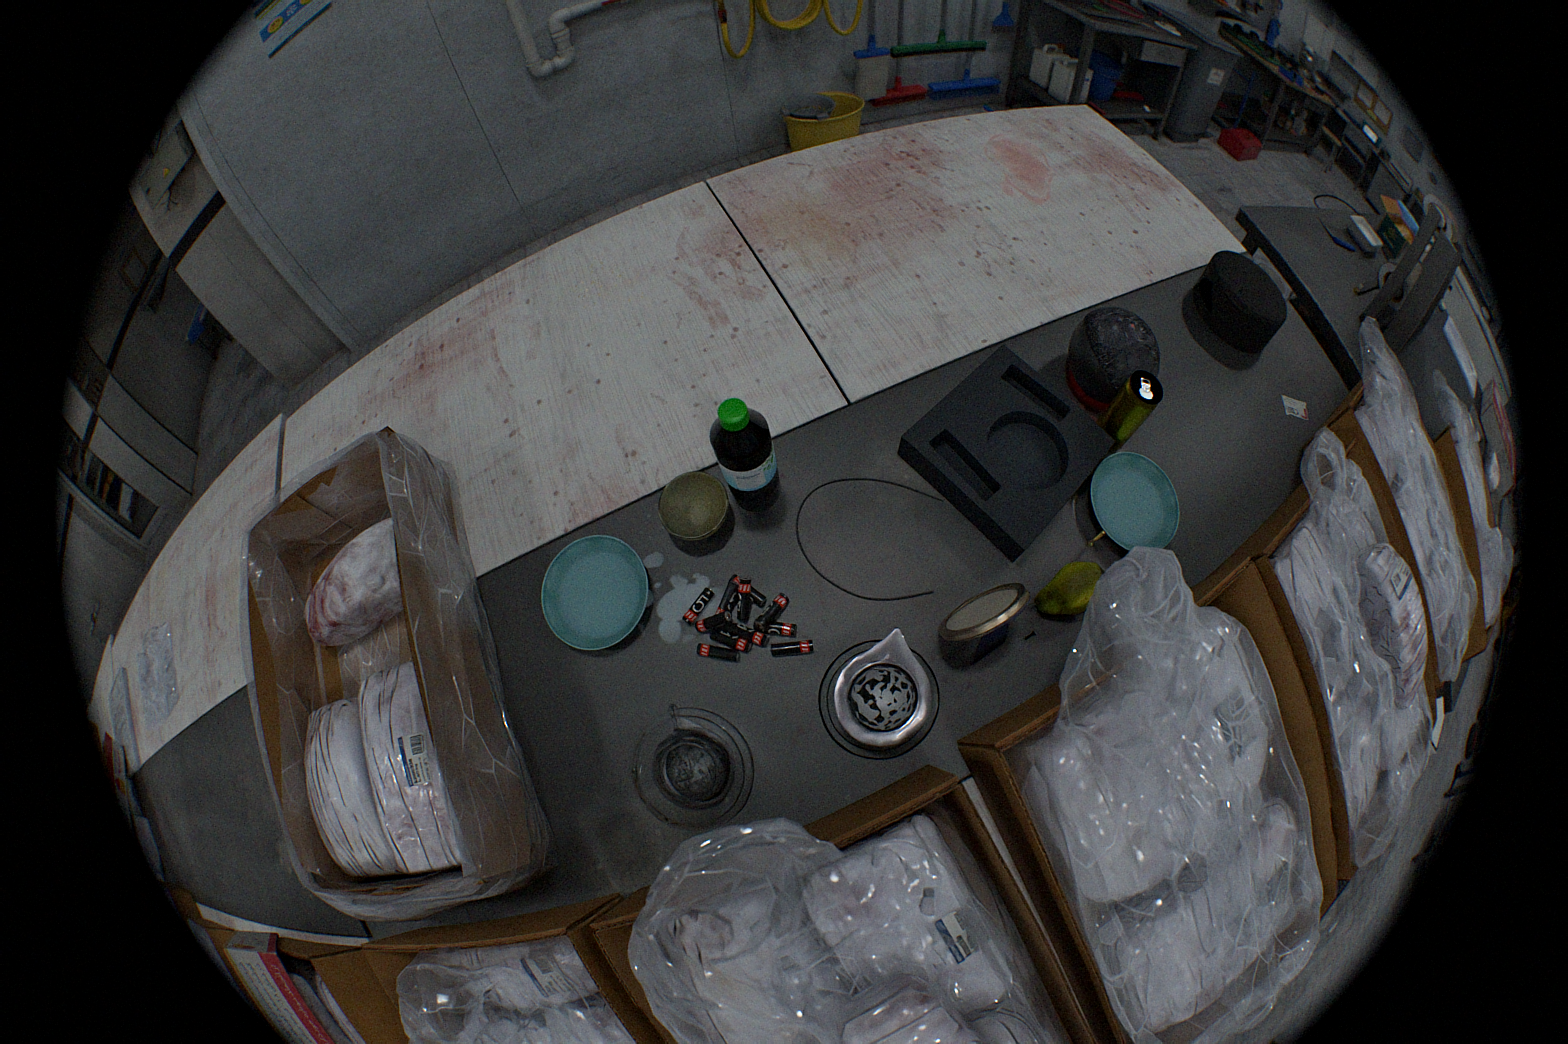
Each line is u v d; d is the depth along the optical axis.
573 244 0.950
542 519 0.743
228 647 0.692
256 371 2.205
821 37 1.823
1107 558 0.669
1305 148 2.681
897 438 0.751
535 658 0.671
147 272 1.252
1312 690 0.429
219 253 1.164
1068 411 0.702
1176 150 2.328
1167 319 0.808
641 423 0.787
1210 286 0.838
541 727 0.638
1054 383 0.769
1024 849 0.468
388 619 0.691
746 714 0.634
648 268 0.903
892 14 1.784
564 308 0.886
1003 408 0.701
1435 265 0.397
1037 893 0.476
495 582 0.713
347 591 0.618
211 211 0.962
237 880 0.474
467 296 0.930
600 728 0.635
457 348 0.880
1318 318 0.846
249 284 1.431
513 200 1.950
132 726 0.563
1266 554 0.492
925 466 0.699
